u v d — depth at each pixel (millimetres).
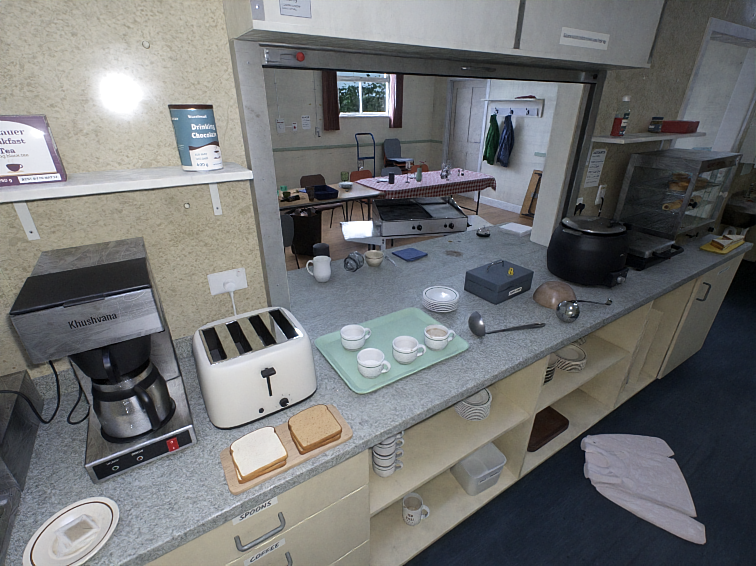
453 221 2862
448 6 1026
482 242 2248
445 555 1515
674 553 1525
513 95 5818
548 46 1278
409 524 1501
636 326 1871
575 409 2081
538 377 1457
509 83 5828
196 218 1103
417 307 1531
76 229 960
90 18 833
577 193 2029
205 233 1132
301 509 926
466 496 1618
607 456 1903
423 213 2954
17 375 960
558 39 1291
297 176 6418
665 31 2012
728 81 3754
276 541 920
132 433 832
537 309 1520
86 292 683
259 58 987
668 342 2220
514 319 1449
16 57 796
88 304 673
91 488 809
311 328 1385
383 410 1018
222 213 1137
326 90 6000
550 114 5388
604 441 2006
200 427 962
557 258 1718
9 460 781
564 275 1717
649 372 2352
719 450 1979
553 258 1743
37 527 735
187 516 755
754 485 1798
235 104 1048
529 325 1387
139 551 696
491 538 1574
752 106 2992
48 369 1039
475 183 5008
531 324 1393
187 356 1225
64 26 816
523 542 1561
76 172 918
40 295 672
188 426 874
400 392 1081
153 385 847
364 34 929
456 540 1567
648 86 2119
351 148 6763
